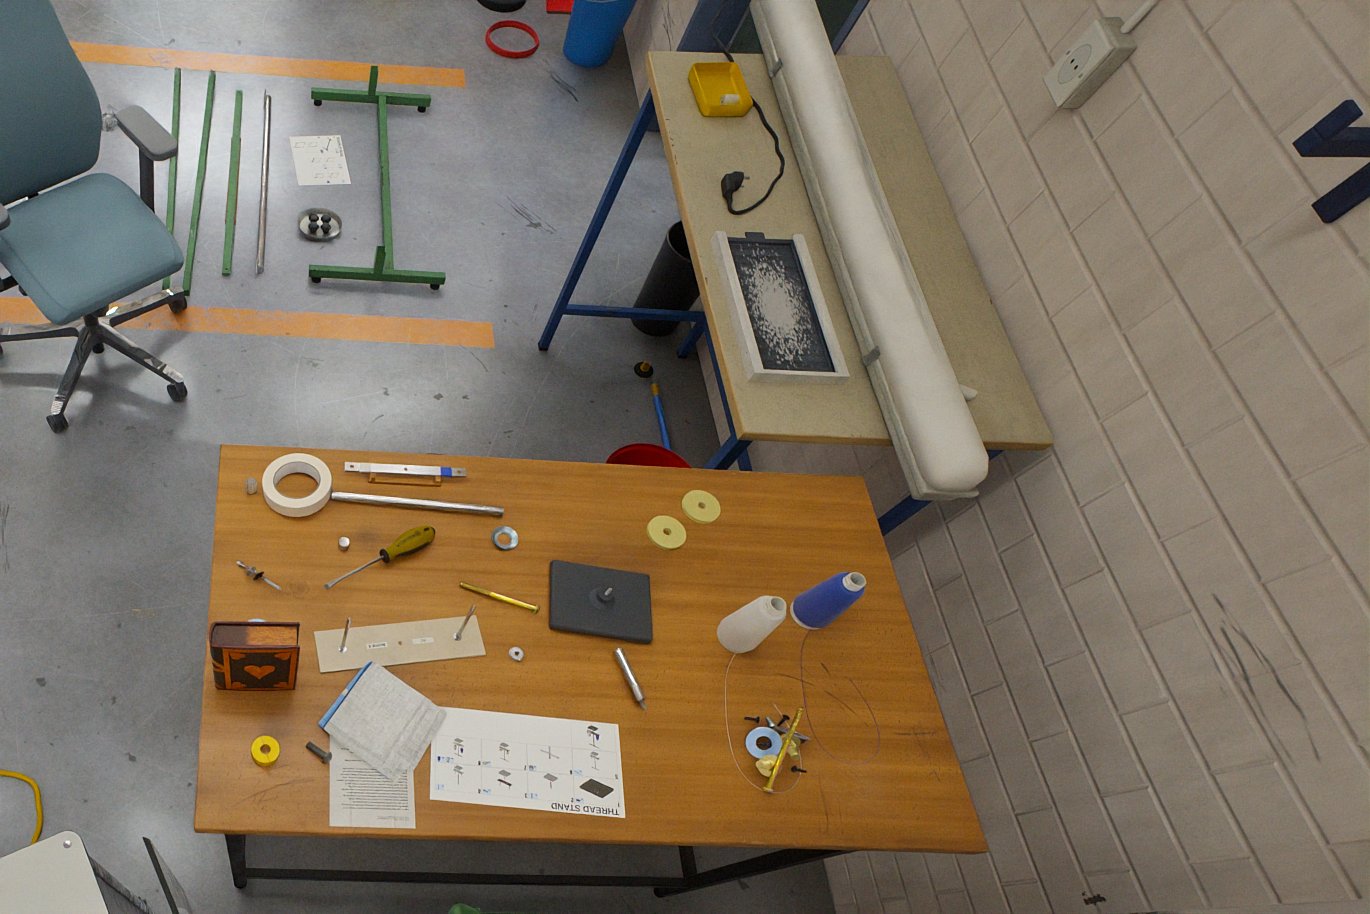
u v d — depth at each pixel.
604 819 1.097
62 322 1.978
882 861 1.784
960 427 1.298
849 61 1.848
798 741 1.132
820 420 1.420
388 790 1.097
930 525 1.688
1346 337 1.098
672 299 2.511
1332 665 1.090
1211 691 1.207
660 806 1.108
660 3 3.030
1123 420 1.338
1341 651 1.082
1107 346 1.370
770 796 1.121
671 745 1.145
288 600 1.208
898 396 1.381
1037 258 1.498
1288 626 1.131
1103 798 1.339
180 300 2.531
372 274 2.647
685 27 2.831
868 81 1.821
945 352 1.374
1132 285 1.342
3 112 1.852
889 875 1.763
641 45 3.168
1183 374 1.264
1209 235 1.250
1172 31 1.326
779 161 1.703
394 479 1.301
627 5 3.045
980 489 1.578
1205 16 1.284
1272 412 1.162
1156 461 1.289
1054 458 1.441
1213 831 1.200
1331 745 1.088
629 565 1.264
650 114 1.914
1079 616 1.386
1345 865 1.073
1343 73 1.123
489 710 1.153
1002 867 1.504
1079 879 1.372
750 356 1.445
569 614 1.202
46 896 1.006
